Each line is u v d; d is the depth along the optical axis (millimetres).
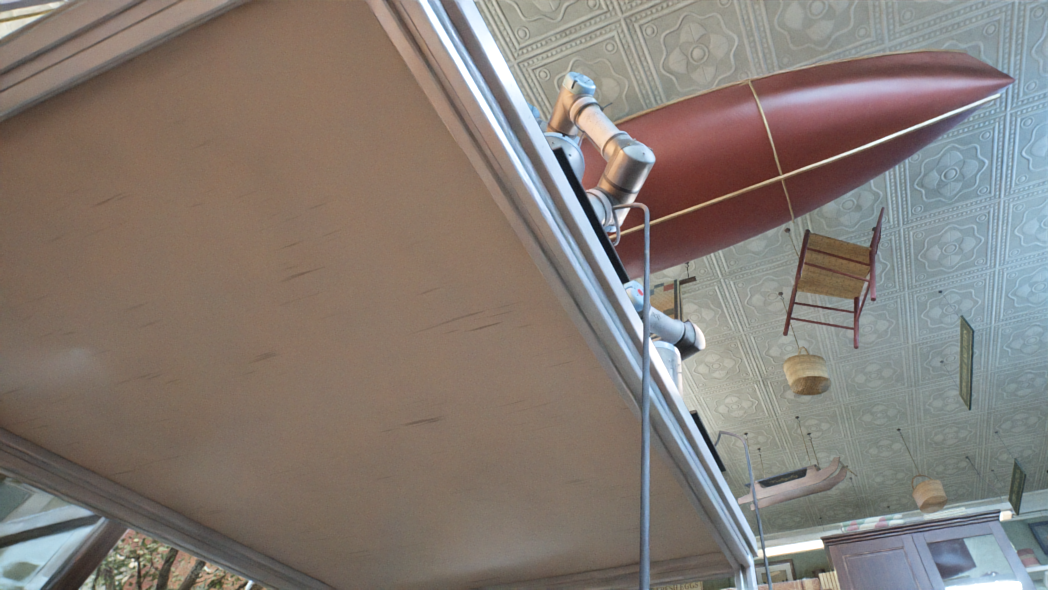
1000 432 4594
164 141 394
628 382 547
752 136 2047
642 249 2389
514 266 476
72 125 385
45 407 614
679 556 905
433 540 858
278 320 520
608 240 519
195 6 304
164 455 684
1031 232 3170
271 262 471
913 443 4705
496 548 880
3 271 477
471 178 416
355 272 480
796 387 2846
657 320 1046
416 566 929
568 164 464
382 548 878
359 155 402
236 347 546
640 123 2201
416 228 448
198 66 358
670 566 903
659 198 2209
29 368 567
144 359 558
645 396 304
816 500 5407
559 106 945
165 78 363
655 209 2243
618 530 836
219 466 702
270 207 433
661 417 576
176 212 436
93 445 667
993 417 4444
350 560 910
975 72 2008
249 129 388
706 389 4173
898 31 2414
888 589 3047
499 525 823
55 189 421
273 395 600
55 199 427
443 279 486
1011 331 3744
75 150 399
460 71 330
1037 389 4191
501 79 368
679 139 2091
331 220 442
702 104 2130
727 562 881
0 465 637
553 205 426
